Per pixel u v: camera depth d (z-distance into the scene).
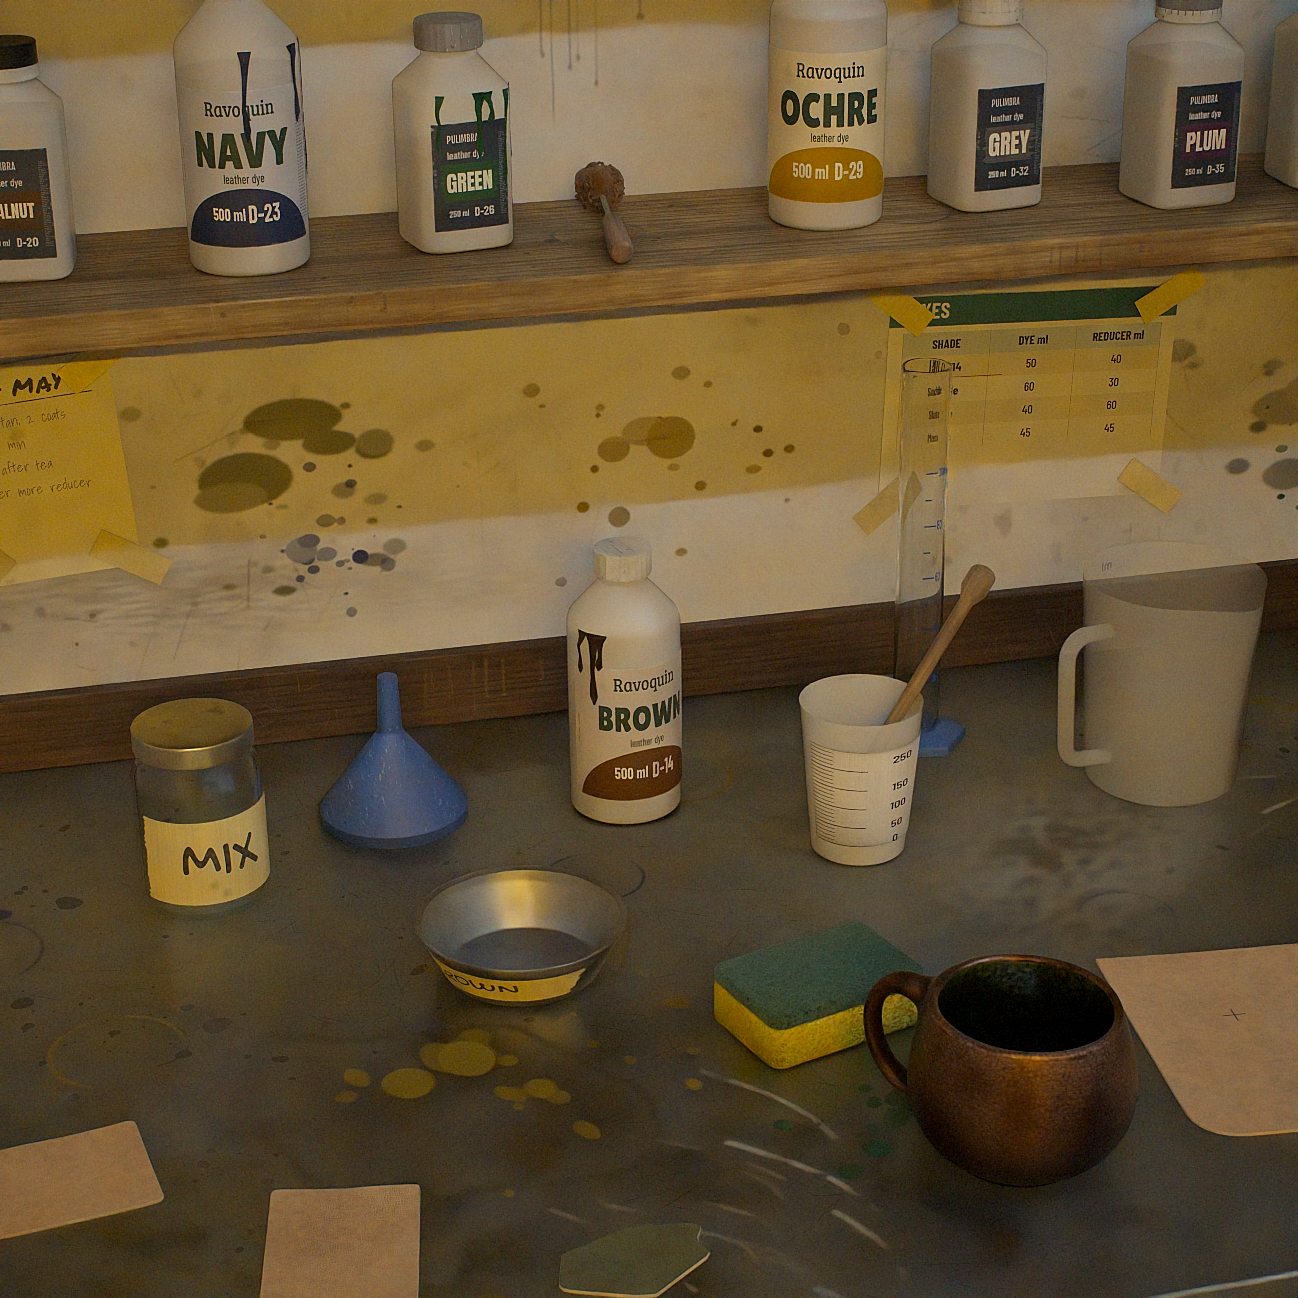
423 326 1.627
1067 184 1.636
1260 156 1.700
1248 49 1.685
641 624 1.541
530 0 1.564
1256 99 1.700
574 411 1.672
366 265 1.481
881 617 1.767
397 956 1.451
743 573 1.745
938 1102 1.229
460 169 1.481
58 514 1.615
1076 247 1.524
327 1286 1.182
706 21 1.594
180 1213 1.236
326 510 1.659
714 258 1.487
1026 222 1.553
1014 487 1.765
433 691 1.710
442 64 1.468
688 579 1.738
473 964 1.438
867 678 1.560
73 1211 1.235
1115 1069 1.221
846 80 1.499
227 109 1.419
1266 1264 1.193
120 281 1.457
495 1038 1.374
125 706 1.663
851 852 1.535
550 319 1.645
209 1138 1.293
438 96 1.460
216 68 1.411
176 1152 1.282
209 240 1.453
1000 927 1.474
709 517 1.724
